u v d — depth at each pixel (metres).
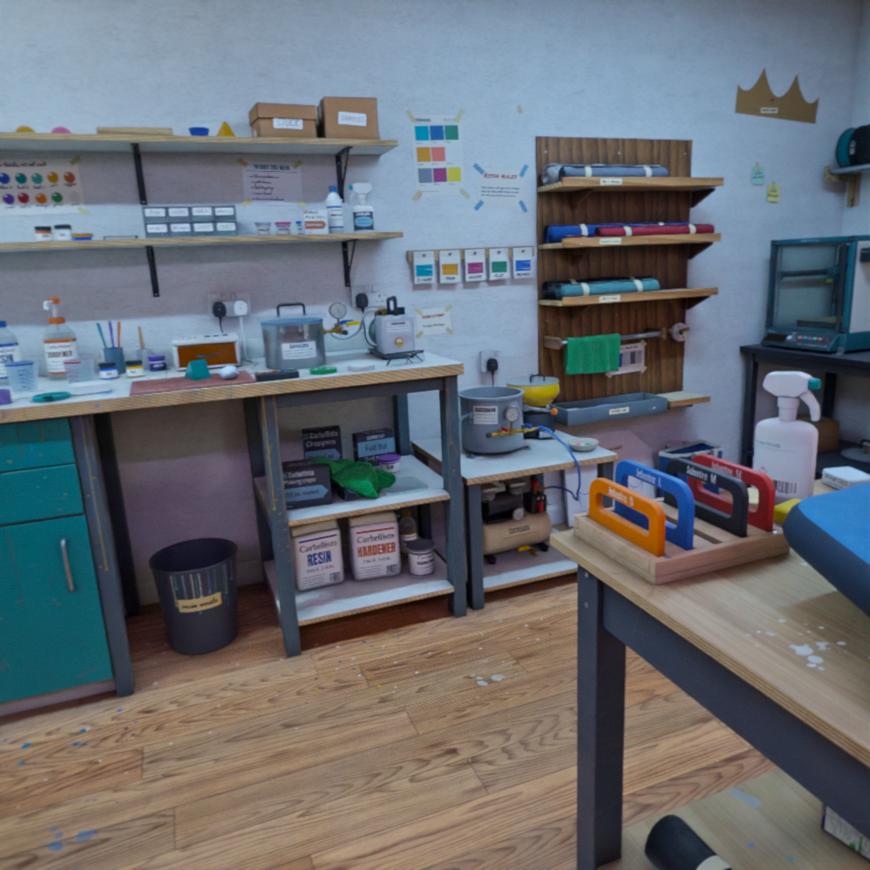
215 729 1.887
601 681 1.049
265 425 2.040
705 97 3.078
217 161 2.416
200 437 2.586
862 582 0.675
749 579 0.886
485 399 2.517
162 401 1.895
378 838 1.503
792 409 1.103
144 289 2.415
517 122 2.784
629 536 0.946
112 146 2.198
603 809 1.107
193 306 2.484
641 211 3.063
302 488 2.226
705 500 1.063
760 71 3.155
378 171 2.624
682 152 3.077
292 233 2.557
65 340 2.197
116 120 2.282
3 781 1.727
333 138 2.370
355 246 2.650
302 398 2.074
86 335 2.379
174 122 2.344
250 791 1.656
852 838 1.137
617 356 3.024
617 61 2.888
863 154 3.158
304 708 1.960
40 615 1.913
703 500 1.067
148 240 2.201
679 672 0.869
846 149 3.219
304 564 2.375
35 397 1.831
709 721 1.829
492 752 1.751
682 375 3.331
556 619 2.381
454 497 2.320
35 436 1.818
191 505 2.625
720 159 3.173
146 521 2.577
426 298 2.796
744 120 3.177
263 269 2.545
